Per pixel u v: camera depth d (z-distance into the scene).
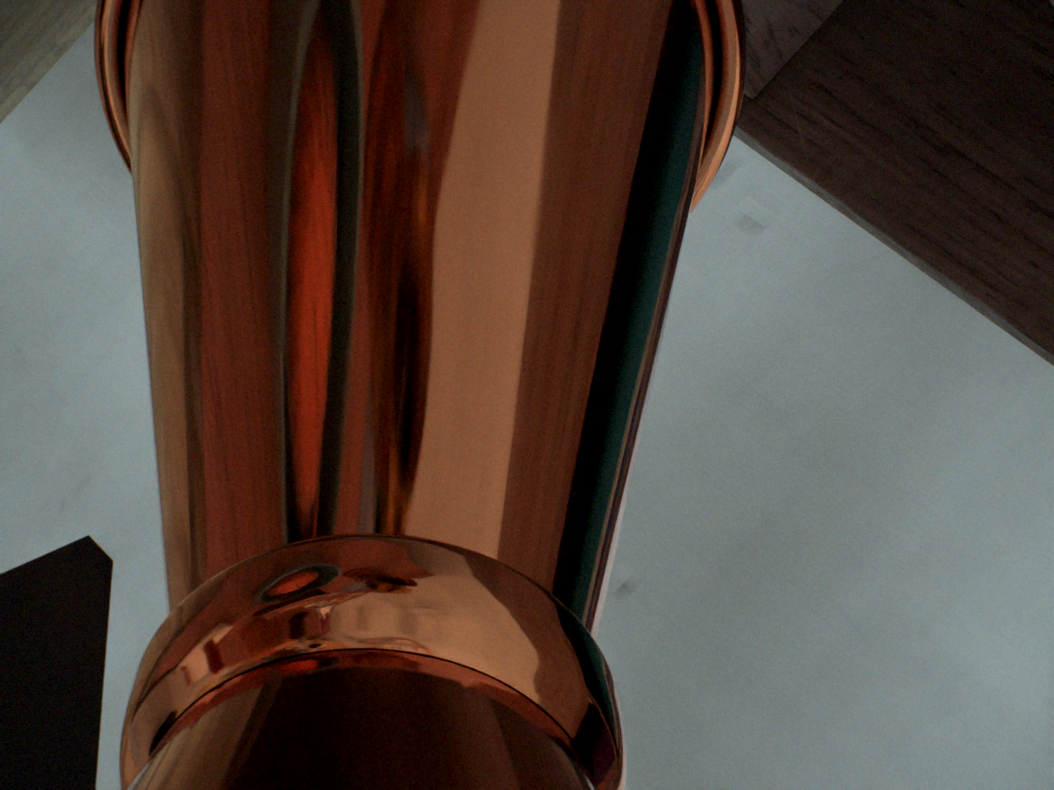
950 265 0.913
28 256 1.197
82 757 0.091
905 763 0.877
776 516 0.944
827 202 0.970
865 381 0.951
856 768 0.885
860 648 0.904
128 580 1.081
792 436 0.955
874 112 0.958
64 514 1.115
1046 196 0.907
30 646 0.095
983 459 0.913
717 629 0.935
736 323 0.990
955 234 0.918
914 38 0.965
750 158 1.021
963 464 0.916
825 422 0.951
